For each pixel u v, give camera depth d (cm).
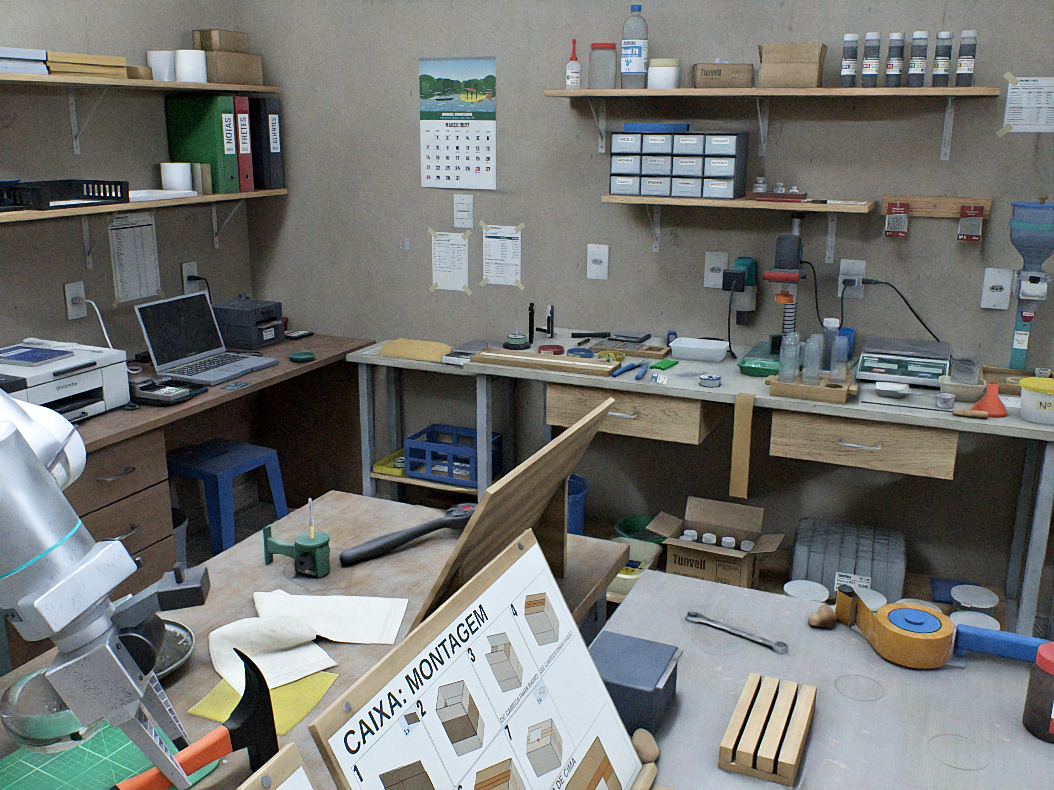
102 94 301.7
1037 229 256.7
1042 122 271.4
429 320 367.0
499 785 93.7
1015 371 277.9
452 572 118.1
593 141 324.8
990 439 296.8
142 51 331.8
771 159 303.2
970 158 280.8
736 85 288.0
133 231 337.1
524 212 340.9
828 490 320.8
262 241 389.5
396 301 370.8
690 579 168.3
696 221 317.3
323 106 363.4
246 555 162.3
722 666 141.4
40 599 86.0
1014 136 275.0
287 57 364.7
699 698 133.4
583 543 168.0
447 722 90.8
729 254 315.5
